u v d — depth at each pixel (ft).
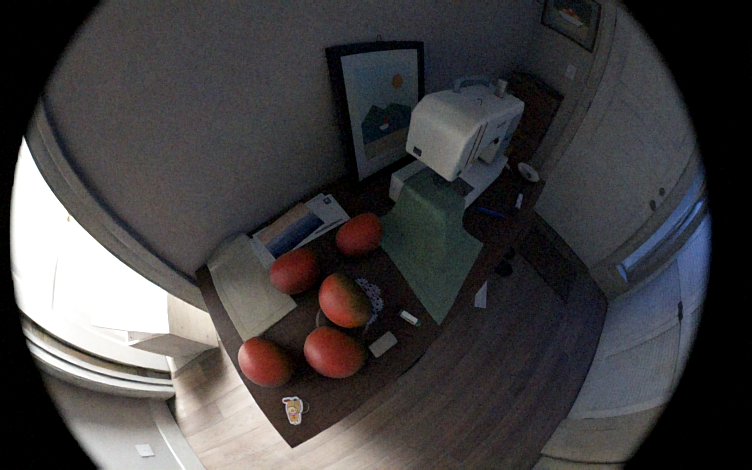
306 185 1.940
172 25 0.403
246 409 2.712
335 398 1.126
